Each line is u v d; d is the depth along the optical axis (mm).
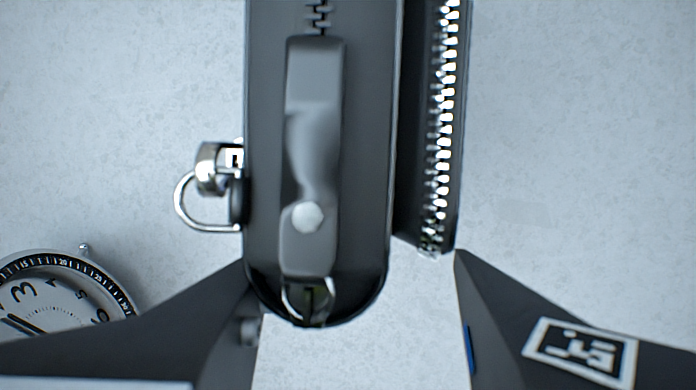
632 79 278
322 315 95
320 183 93
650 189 283
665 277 287
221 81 304
